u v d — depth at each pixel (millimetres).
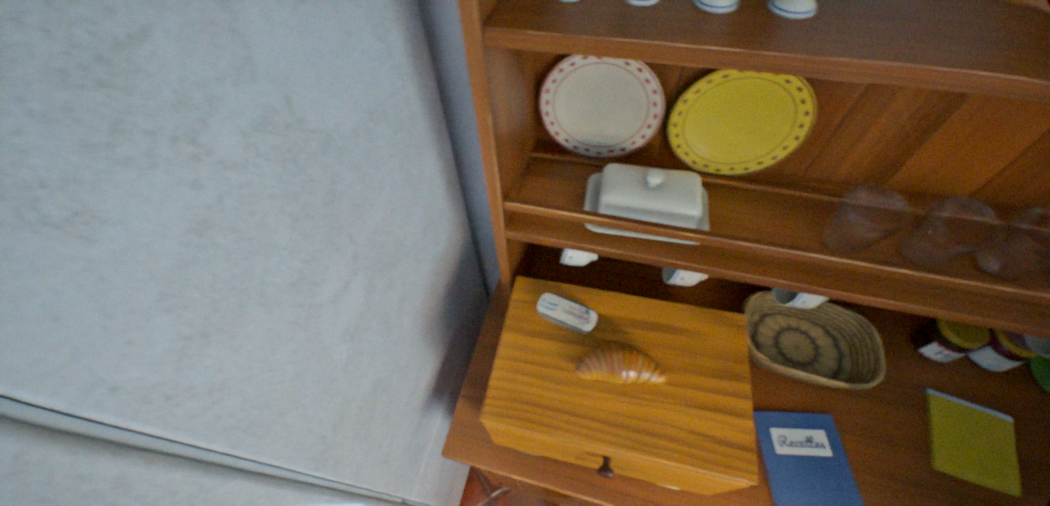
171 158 299
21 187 224
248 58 344
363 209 555
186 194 315
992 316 546
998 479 731
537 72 678
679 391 663
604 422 644
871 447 785
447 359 1049
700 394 658
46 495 261
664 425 636
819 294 595
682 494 762
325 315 516
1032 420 789
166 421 333
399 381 779
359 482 693
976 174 619
